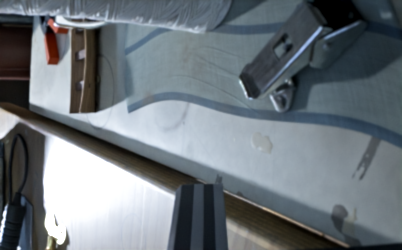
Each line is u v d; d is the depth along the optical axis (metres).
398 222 0.171
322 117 0.209
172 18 0.264
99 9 0.246
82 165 0.445
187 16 0.264
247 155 0.266
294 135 0.231
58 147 0.504
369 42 0.175
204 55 0.295
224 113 0.283
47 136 0.537
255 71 0.216
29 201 0.621
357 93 0.187
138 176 0.347
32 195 0.606
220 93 0.282
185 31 0.312
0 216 0.754
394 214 0.173
